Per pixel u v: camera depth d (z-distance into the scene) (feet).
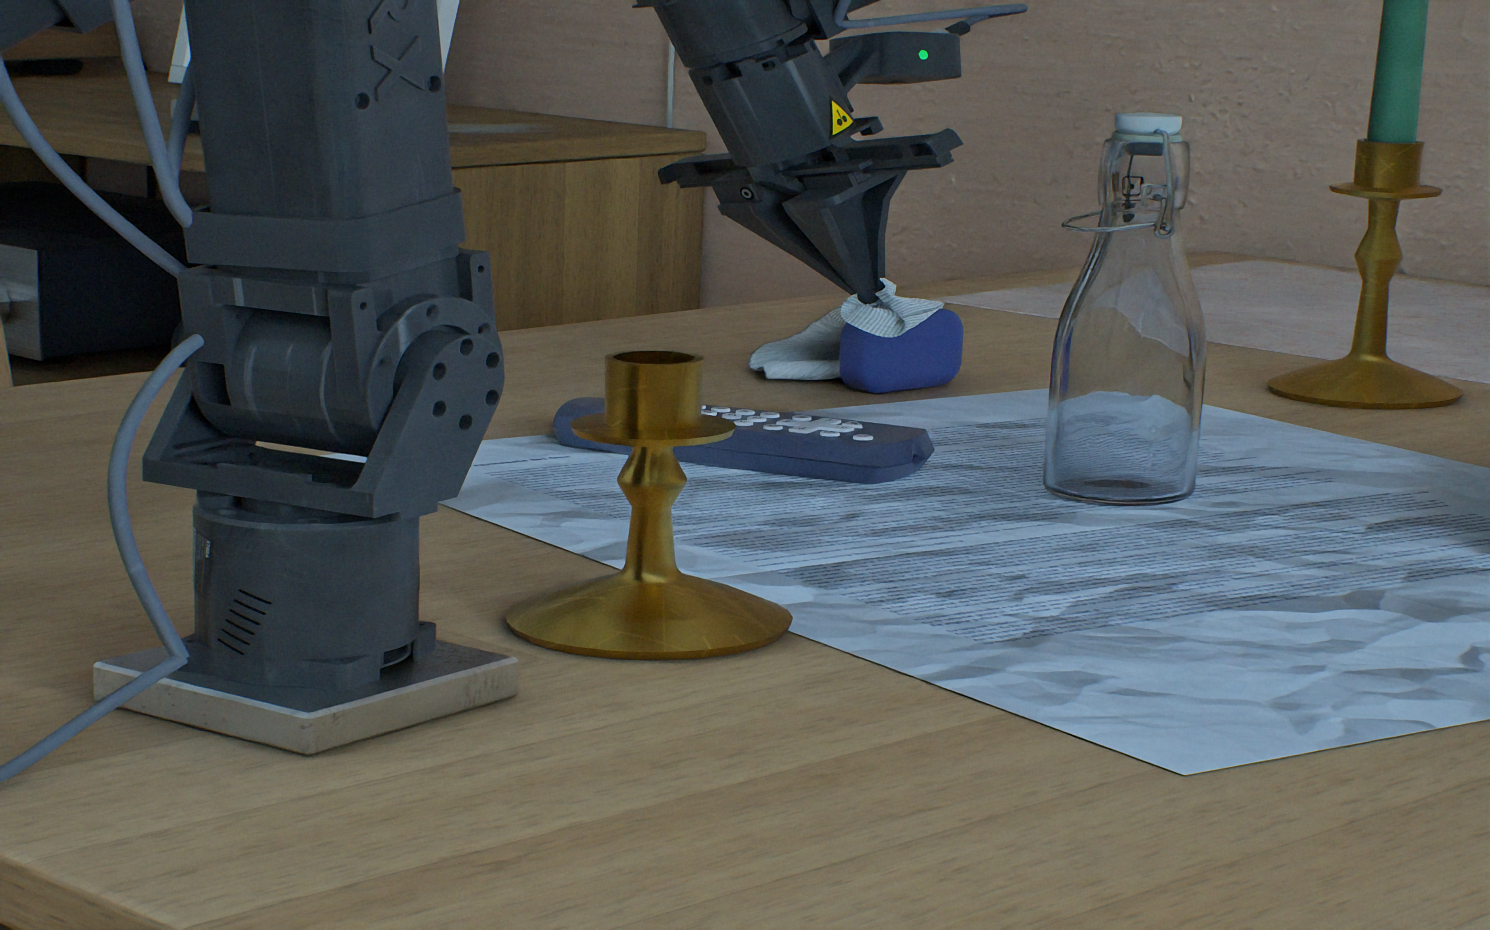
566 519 3.685
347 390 2.721
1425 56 6.123
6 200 8.613
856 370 4.586
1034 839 2.525
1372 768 2.749
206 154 2.723
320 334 2.748
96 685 2.844
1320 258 6.388
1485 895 2.414
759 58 4.393
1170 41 6.542
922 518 3.739
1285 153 6.397
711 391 4.604
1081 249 6.818
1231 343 5.174
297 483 2.740
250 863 2.418
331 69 2.617
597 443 4.096
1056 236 6.860
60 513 3.659
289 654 2.764
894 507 3.799
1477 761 2.778
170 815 2.532
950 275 7.098
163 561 3.428
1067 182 6.808
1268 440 4.307
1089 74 6.708
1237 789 2.676
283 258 2.707
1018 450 4.188
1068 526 3.714
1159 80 6.582
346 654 2.776
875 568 3.469
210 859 2.425
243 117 2.681
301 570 2.740
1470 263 6.144
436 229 2.757
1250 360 5.019
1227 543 3.642
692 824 2.542
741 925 2.305
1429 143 6.155
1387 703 2.957
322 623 2.758
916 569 3.469
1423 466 4.145
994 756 2.757
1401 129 4.567
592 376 4.710
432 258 2.771
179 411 2.835
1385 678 3.049
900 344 4.595
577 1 7.779
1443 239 6.176
